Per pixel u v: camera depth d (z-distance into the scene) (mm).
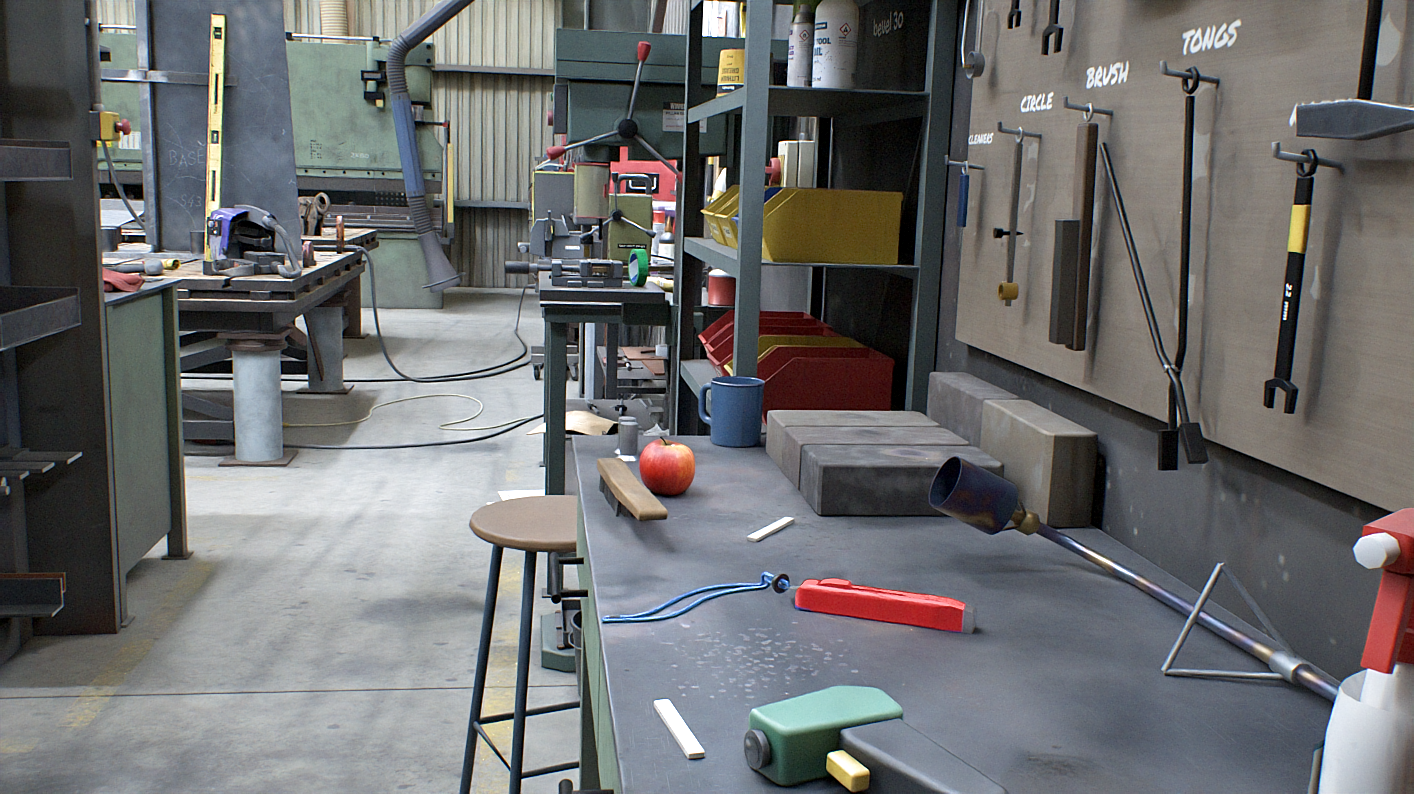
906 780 775
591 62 3036
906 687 991
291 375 7643
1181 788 838
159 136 6051
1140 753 888
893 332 2345
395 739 2824
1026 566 1319
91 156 3168
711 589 1210
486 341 9466
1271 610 1141
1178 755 887
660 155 3066
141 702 2971
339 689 3084
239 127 6093
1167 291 1284
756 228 2009
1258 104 1125
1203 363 1213
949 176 2033
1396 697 627
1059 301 1431
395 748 2781
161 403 3907
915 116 2186
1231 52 1170
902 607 1127
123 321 3537
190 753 2724
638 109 3096
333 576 3930
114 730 2821
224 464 5298
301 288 5487
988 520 1286
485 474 5318
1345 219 1003
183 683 3088
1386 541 590
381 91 11169
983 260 1809
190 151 6082
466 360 8486
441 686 3122
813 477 1511
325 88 11101
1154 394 1308
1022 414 1567
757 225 2009
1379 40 965
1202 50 1221
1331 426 1018
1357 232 988
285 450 5583
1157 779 850
